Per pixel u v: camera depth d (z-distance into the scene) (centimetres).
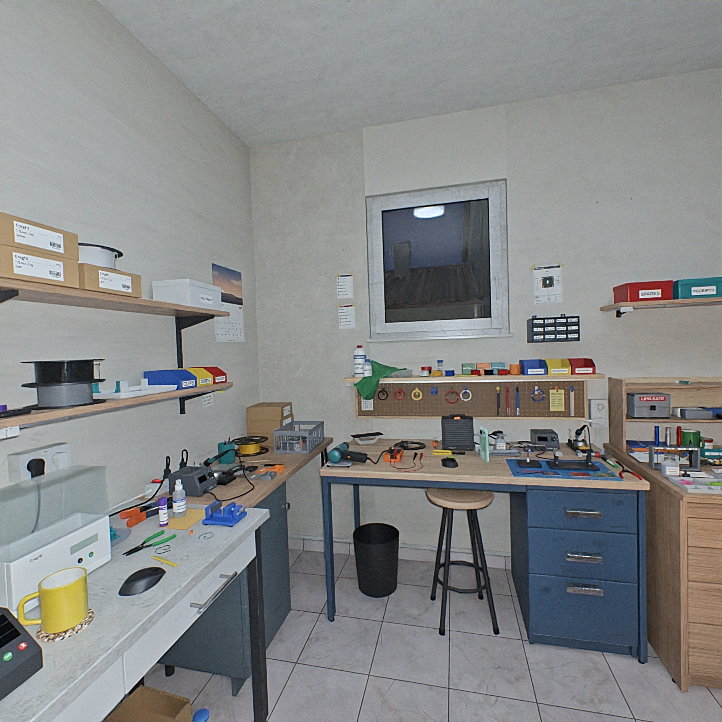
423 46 171.3
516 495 189.9
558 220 210.5
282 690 148.3
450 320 226.2
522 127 212.7
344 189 237.2
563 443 209.5
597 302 207.7
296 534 253.5
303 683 151.1
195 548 110.0
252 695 146.5
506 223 219.6
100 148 143.2
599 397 209.4
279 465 180.3
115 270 120.2
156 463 166.1
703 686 143.2
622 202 203.1
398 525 237.9
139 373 158.3
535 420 217.3
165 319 173.5
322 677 153.5
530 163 212.5
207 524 124.8
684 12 158.1
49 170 124.7
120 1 144.5
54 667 69.3
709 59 185.5
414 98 207.0
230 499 145.4
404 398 231.4
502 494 223.0
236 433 227.6
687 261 197.5
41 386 106.1
